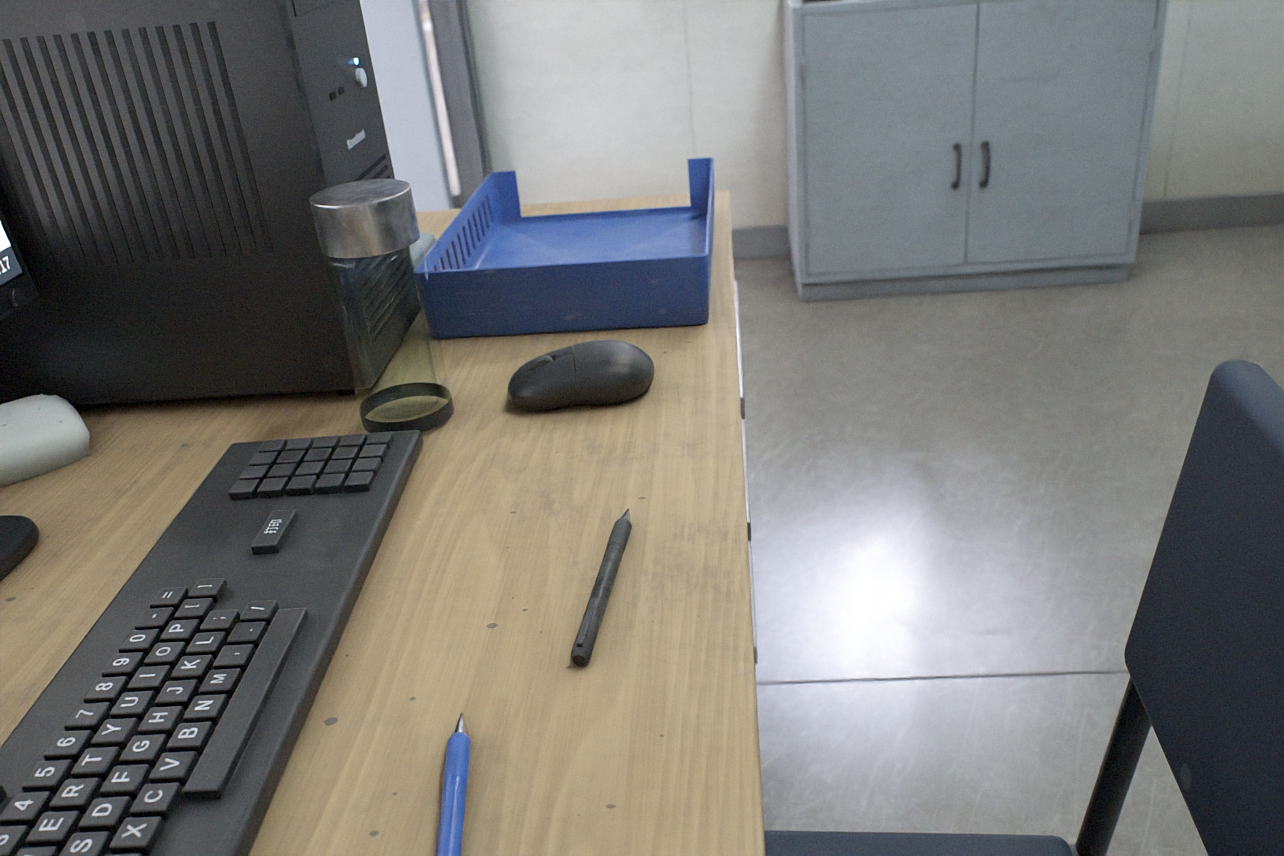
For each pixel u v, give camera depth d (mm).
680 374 852
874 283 2997
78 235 800
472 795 475
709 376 845
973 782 1432
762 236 3362
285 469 720
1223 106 3127
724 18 3074
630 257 1109
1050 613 1730
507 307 940
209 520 681
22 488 773
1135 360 2522
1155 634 645
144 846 439
